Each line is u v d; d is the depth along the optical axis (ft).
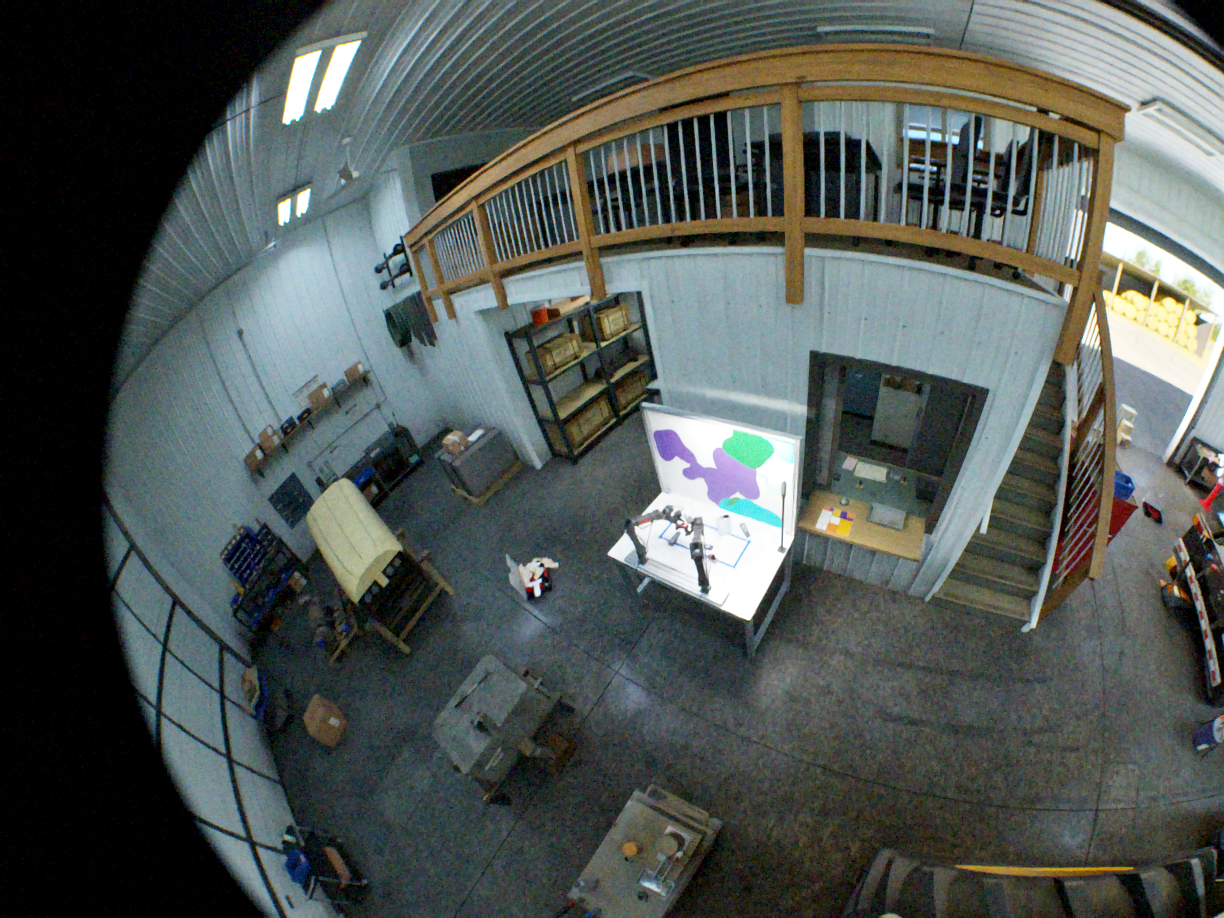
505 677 6.818
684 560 9.095
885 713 8.369
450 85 4.273
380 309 13.450
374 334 13.701
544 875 4.797
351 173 3.986
